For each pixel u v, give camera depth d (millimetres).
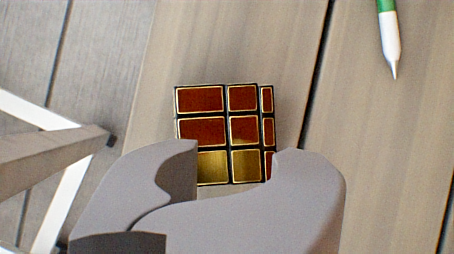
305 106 365
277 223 146
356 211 371
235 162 300
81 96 1182
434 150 377
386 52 362
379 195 373
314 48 365
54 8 1171
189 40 354
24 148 463
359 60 369
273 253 131
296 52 363
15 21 1161
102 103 1188
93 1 1182
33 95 1169
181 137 297
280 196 161
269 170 304
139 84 351
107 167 1192
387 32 360
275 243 136
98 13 1184
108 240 130
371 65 370
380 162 372
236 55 358
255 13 359
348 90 368
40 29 1168
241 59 359
